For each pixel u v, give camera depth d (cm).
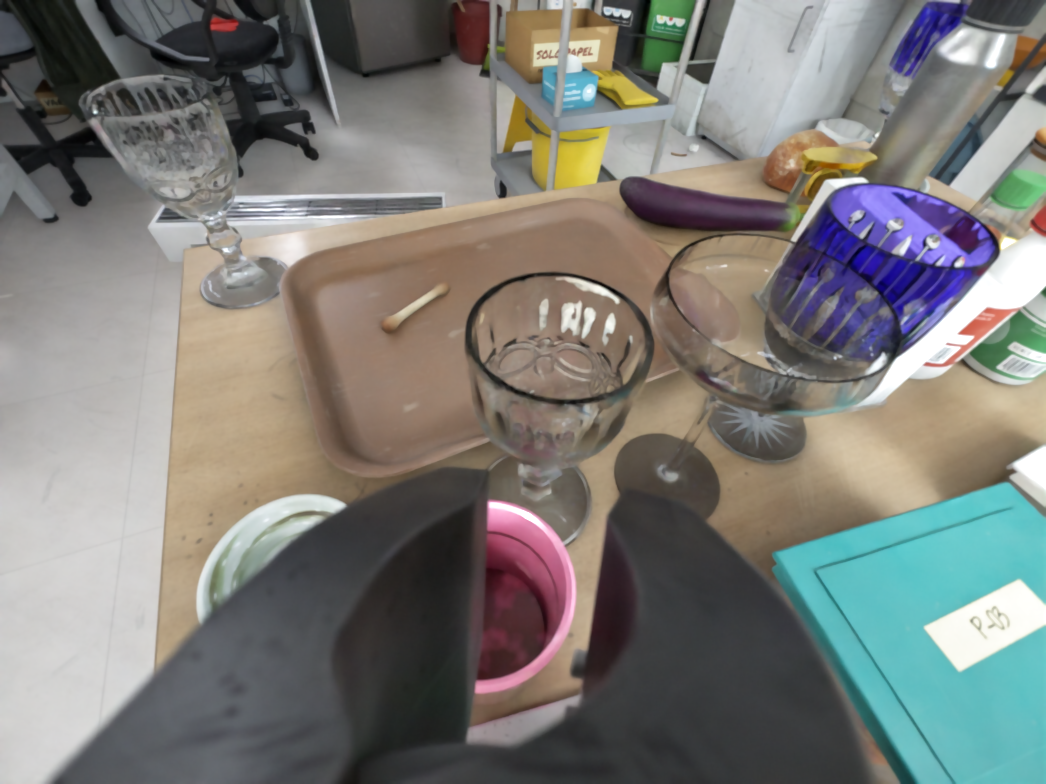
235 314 42.6
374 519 7.8
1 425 118.6
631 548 7.6
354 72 286.0
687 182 62.7
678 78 134.9
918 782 18.5
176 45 172.4
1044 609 22.9
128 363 133.3
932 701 20.2
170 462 32.9
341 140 227.7
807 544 24.5
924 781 18.5
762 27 196.3
